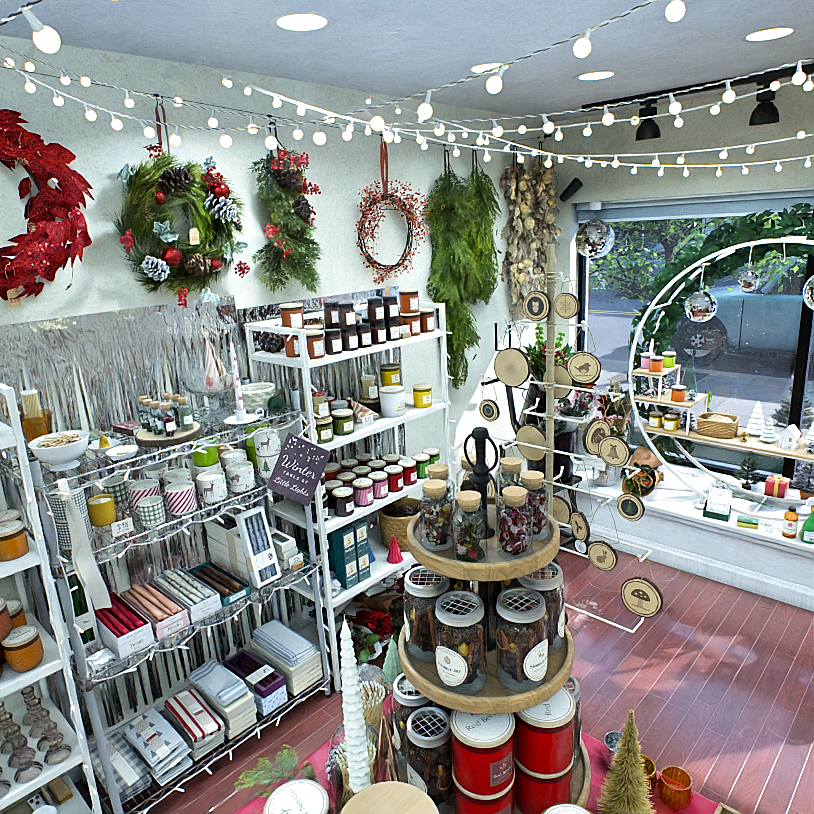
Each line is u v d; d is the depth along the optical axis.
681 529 3.284
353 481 2.567
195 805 2.079
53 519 1.642
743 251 3.121
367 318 2.555
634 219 3.669
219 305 2.335
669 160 3.397
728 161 3.199
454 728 1.003
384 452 3.134
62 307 1.947
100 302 2.029
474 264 3.230
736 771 2.091
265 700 2.307
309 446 2.077
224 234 2.272
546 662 1.013
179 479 2.039
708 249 3.162
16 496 1.867
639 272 7.366
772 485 3.353
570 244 3.923
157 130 2.047
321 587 2.580
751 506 3.276
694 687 2.484
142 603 2.031
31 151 1.730
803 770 2.076
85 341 2.006
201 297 2.152
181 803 2.089
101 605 1.763
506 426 3.921
